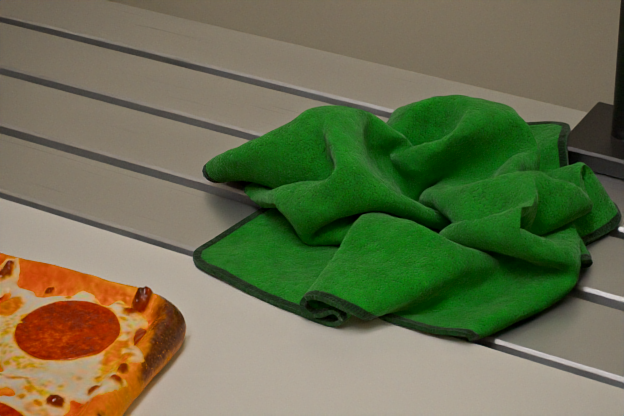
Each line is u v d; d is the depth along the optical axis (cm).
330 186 83.6
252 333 79.1
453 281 80.1
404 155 87.7
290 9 131.4
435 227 85.8
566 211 83.2
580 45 119.8
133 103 100.6
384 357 77.2
